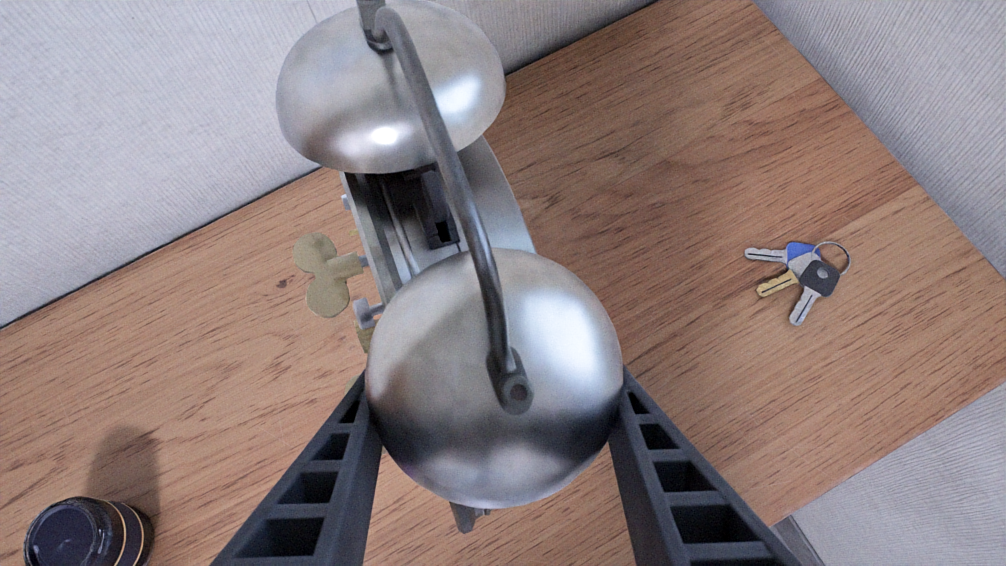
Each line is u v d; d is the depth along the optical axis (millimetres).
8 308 533
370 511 132
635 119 553
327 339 507
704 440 460
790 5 585
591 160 543
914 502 791
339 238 536
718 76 562
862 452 450
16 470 490
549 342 128
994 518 668
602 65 575
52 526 415
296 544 111
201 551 460
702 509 110
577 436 130
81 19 377
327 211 545
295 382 497
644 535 114
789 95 550
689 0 592
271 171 552
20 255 495
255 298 523
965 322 475
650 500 111
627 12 606
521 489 130
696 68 566
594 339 132
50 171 449
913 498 789
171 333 518
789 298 491
